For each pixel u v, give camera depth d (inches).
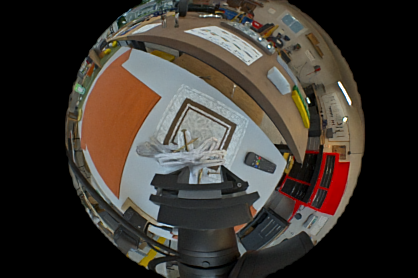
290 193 35.47
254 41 6.66
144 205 5.66
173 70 7.68
